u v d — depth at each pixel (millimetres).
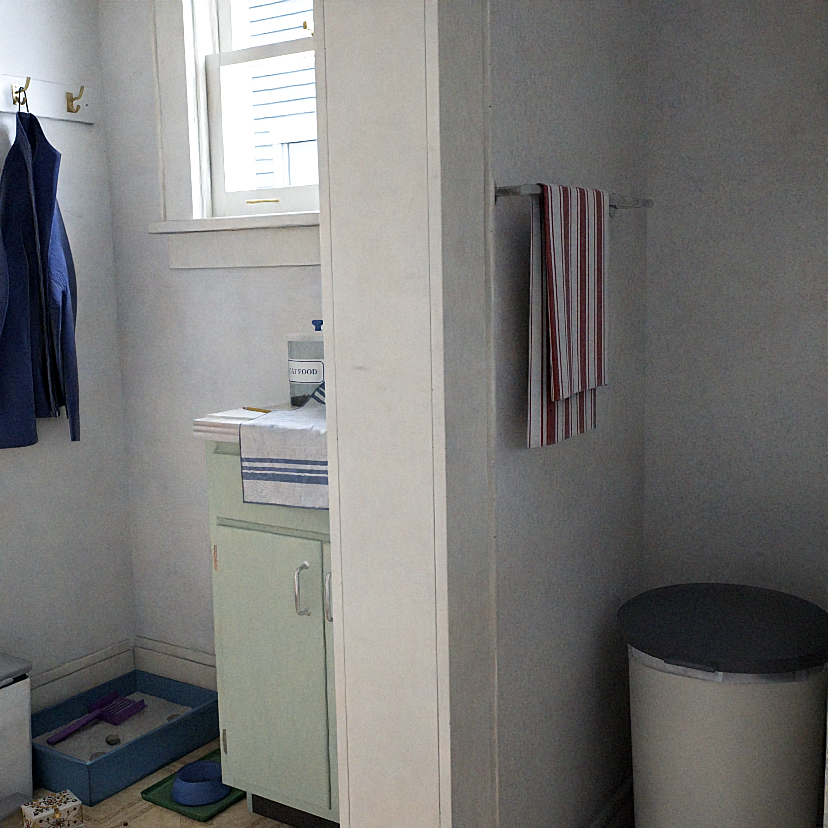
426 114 1317
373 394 1419
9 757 2350
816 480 1874
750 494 1943
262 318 2552
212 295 2634
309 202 2476
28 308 2503
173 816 2329
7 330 2500
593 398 1678
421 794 1464
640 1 1895
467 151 1369
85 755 2529
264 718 2157
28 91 2543
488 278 1428
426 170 1327
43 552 2683
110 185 2788
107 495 2850
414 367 1376
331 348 1449
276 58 2488
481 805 1512
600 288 1622
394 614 1449
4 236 2490
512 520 1585
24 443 2532
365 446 1439
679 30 1904
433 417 1370
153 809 2361
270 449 2025
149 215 2722
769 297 1878
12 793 2366
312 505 1960
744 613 1687
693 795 1650
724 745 1612
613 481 1922
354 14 1357
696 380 1972
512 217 1528
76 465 2755
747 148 1865
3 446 2522
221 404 2666
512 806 1644
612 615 1957
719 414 1956
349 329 1428
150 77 2655
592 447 1830
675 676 1635
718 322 1934
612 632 1962
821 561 1887
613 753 2004
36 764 2471
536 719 1700
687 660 1587
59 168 2655
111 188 2788
